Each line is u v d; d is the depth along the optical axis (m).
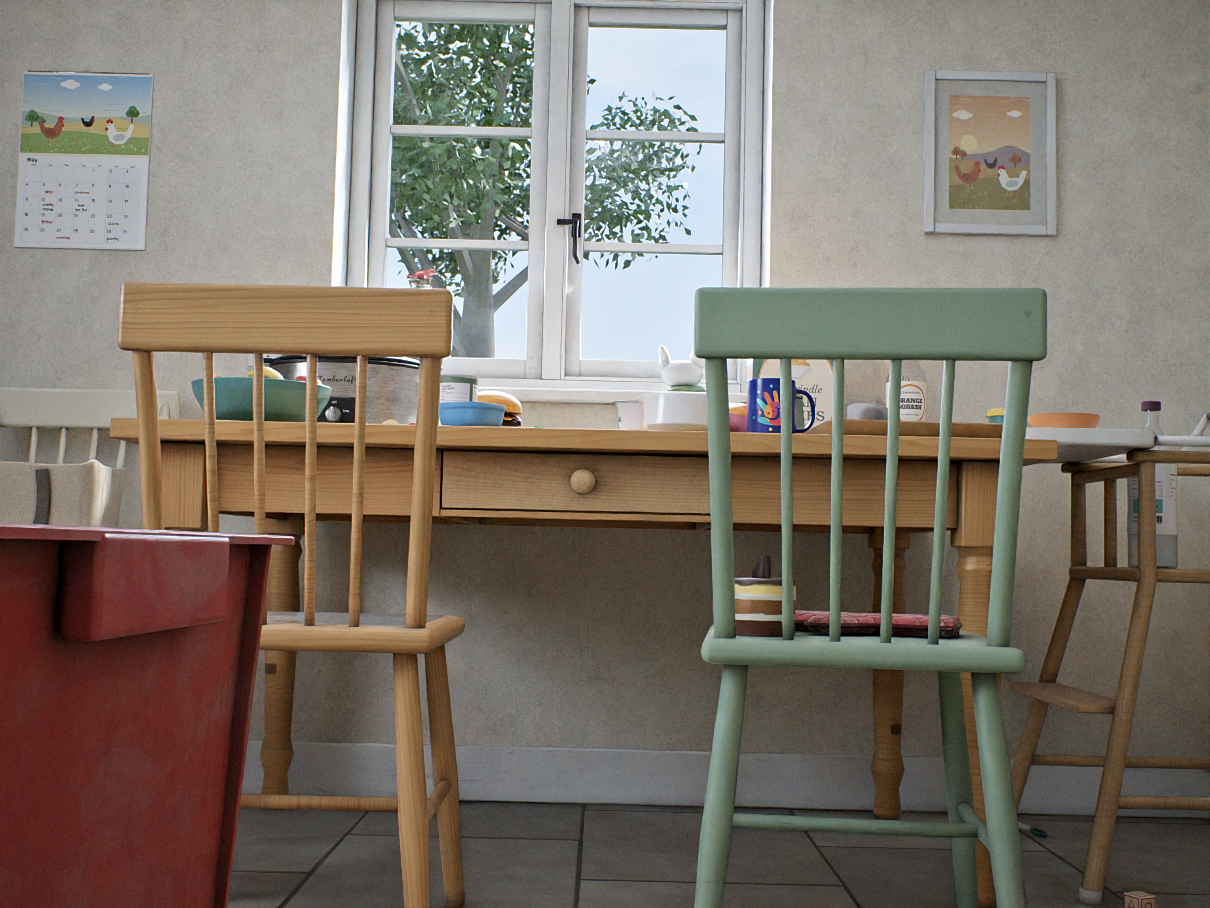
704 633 2.936
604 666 2.931
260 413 1.692
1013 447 1.609
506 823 2.673
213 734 0.546
